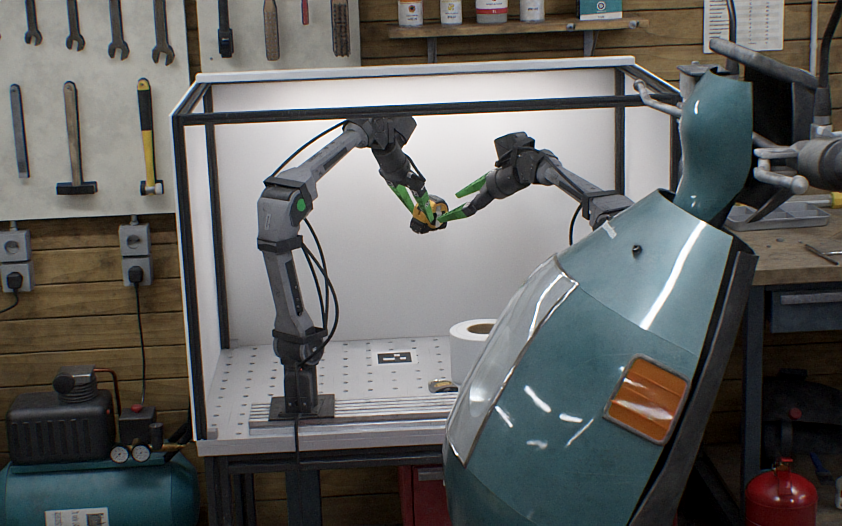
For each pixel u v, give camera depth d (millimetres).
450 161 3332
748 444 3583
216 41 3828
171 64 3835
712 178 1529
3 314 4018
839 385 4231
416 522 3722
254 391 3100
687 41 3955
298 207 2751
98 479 3865
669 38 3950
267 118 2686
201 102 3217
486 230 3376
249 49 3838
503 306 3423
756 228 3798
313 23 3833
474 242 3382
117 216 3972
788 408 3942
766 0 3934
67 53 3811
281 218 2737
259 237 2769
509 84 3295
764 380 4212
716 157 1517
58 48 3806
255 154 3305
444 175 3339
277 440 2839
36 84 3825
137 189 3910
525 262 3400
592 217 2704
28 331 4035
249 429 2848
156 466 3894
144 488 3857
